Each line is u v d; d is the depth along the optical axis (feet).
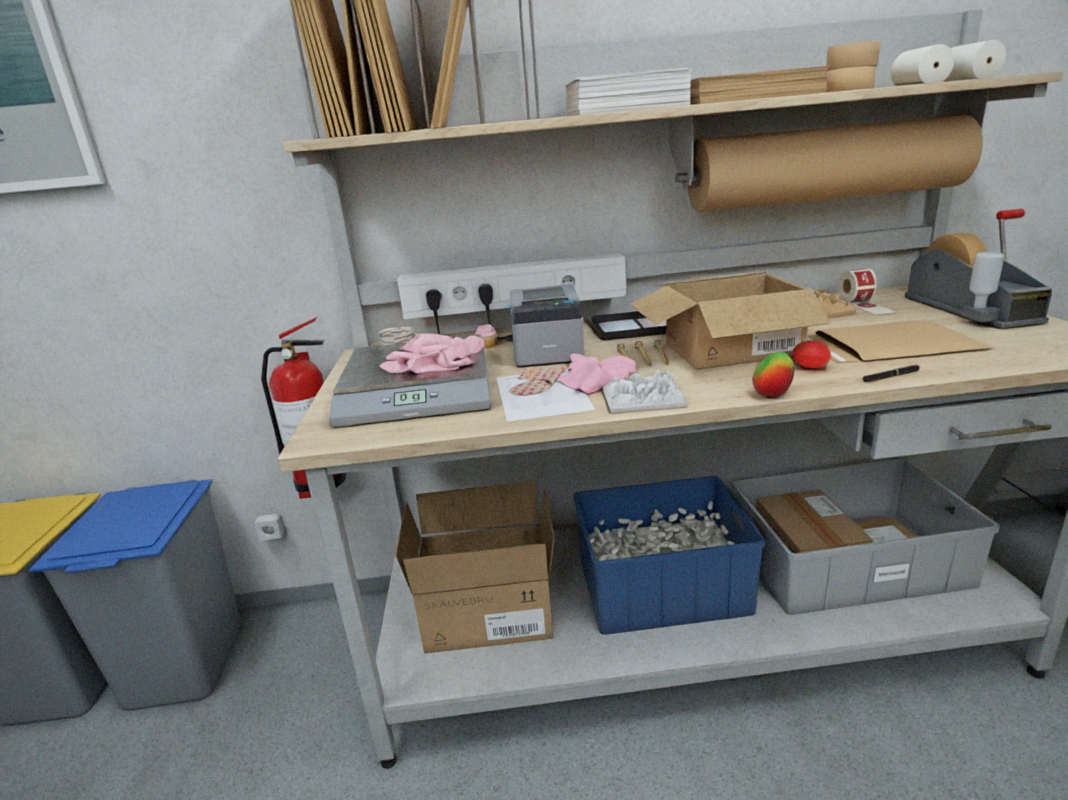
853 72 4.651
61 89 4.968
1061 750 4.728
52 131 5.093
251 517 6.648
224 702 5.837
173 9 4.914
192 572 5.741
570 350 4.911
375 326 5.992
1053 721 4.951
